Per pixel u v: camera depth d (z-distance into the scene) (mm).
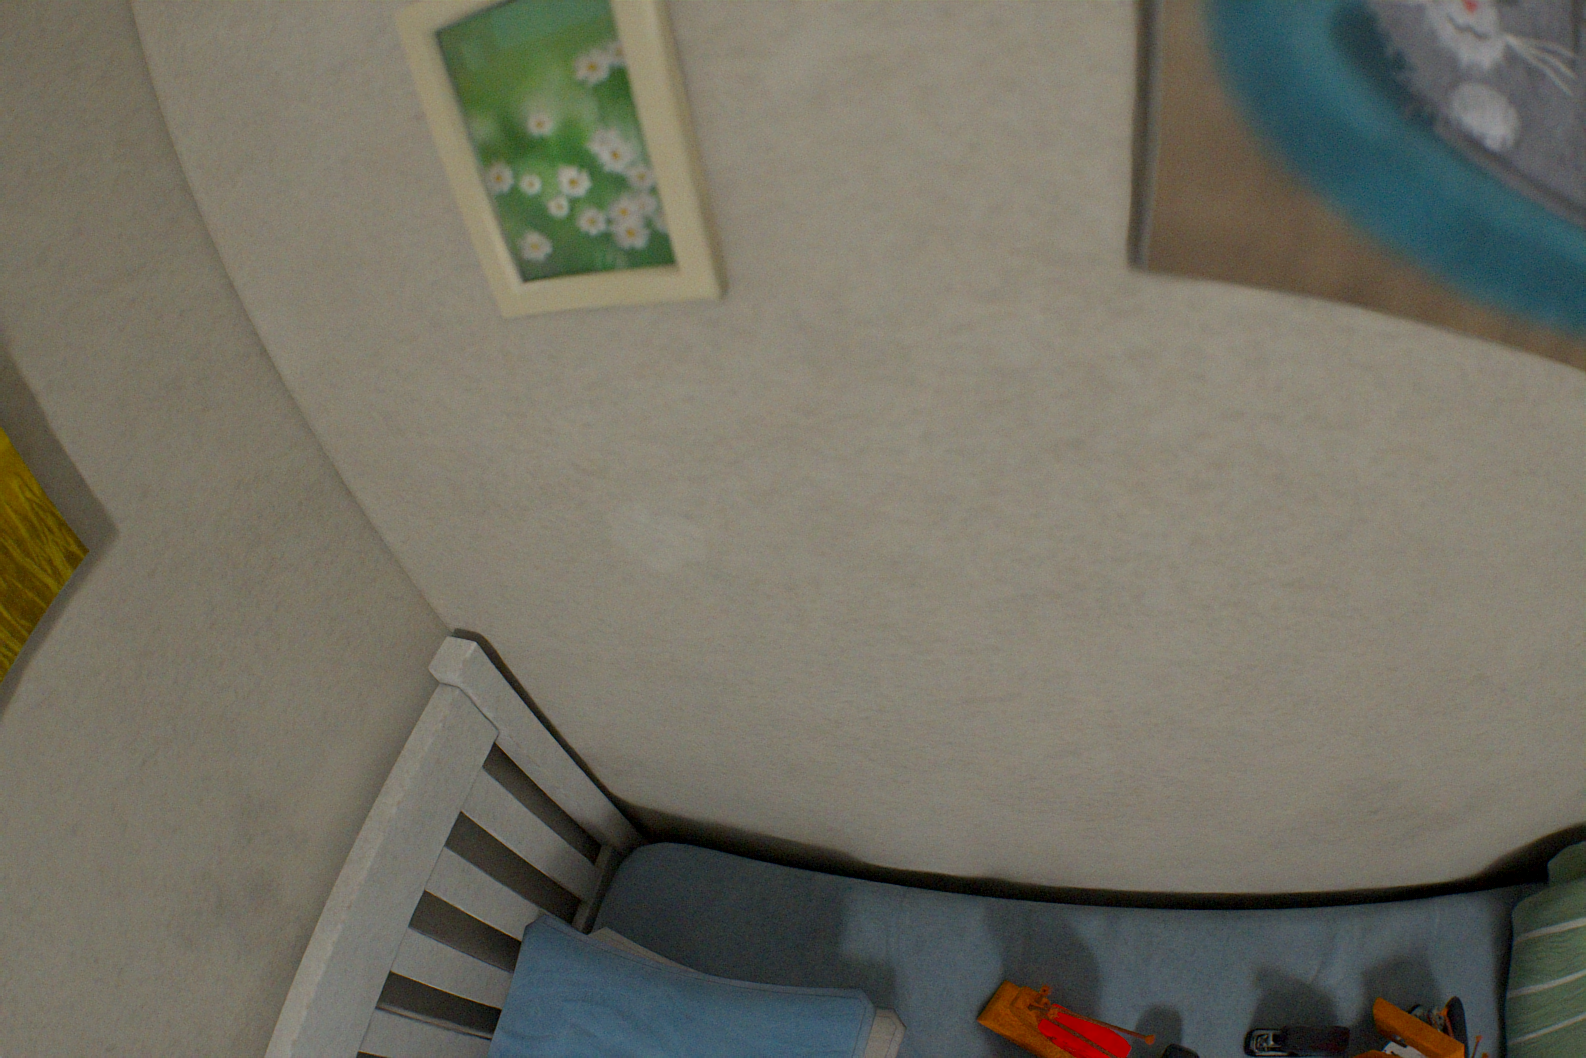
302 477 468
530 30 213
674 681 611
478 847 713
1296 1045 492
